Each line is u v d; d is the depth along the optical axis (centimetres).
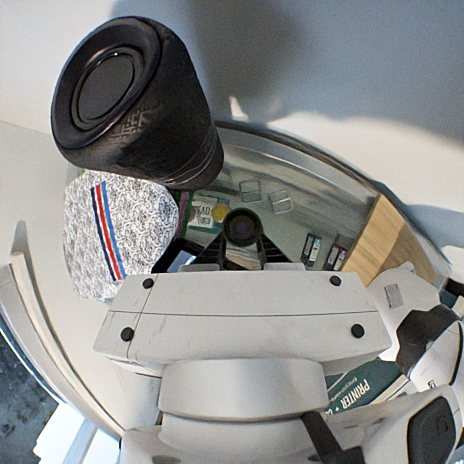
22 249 14.4
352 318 5.8
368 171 15.5
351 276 7.5
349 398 65.2
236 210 9.0
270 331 5.6
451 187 6.3
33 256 17.8
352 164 16.1
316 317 5.9
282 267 9.2
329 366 5.8
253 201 18.1
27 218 13.7
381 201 16.4
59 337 29.0
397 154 8.7
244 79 7.0
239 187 17.4
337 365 5.9
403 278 18.4
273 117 12.5
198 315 6.0
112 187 16.2
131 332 5.3
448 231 12.9
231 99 10.4
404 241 18.7
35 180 12.2
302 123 12.0
